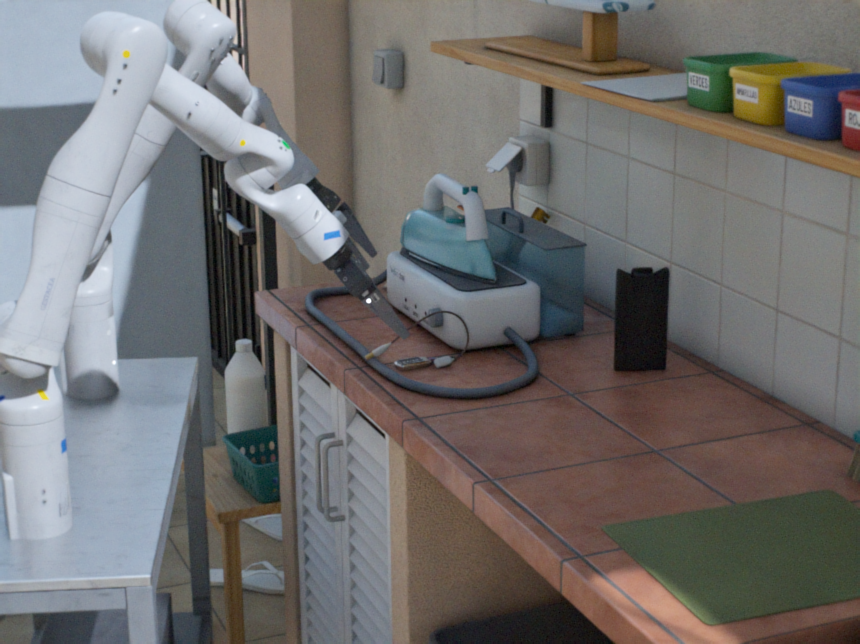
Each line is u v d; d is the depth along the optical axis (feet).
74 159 6.756
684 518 6.241
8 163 10.883
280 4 12.747
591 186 9.119
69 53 10.845
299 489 9.607
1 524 7.294
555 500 6.438
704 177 7.971
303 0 12.522
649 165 8.470
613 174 8.856
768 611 5.480
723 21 7.682
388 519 8.110
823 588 5.645
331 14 12.645
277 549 12.643
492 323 8.281
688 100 6.989
